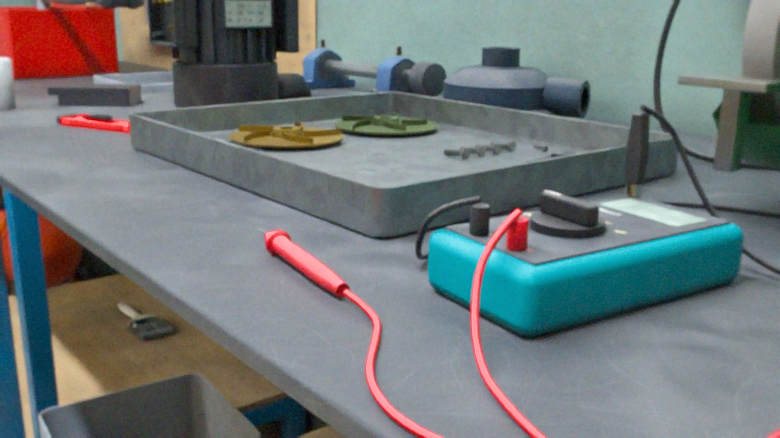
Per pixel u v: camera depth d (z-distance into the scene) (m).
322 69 1.313
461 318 0.384
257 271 0.445
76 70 1.831
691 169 0.466
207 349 1.893
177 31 0.958
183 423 1.262
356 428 0.292
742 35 0.869
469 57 1.201
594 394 0.312
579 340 0.361
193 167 0.688
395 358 0.341
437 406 0.301
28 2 2.834
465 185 0.537
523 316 0.356
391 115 0.942
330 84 1.330
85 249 2.882
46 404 1.375
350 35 1.426
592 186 0.629
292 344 0.353
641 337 0.366
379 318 0.383
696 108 0.925
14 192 0.645
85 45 1.831
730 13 0.876
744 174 0.713
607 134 0.756
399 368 0.332
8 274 2.421
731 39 0.879
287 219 0.549
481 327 0.374
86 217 0.547
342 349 0.349
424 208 0.518
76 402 1.155
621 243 0.386
